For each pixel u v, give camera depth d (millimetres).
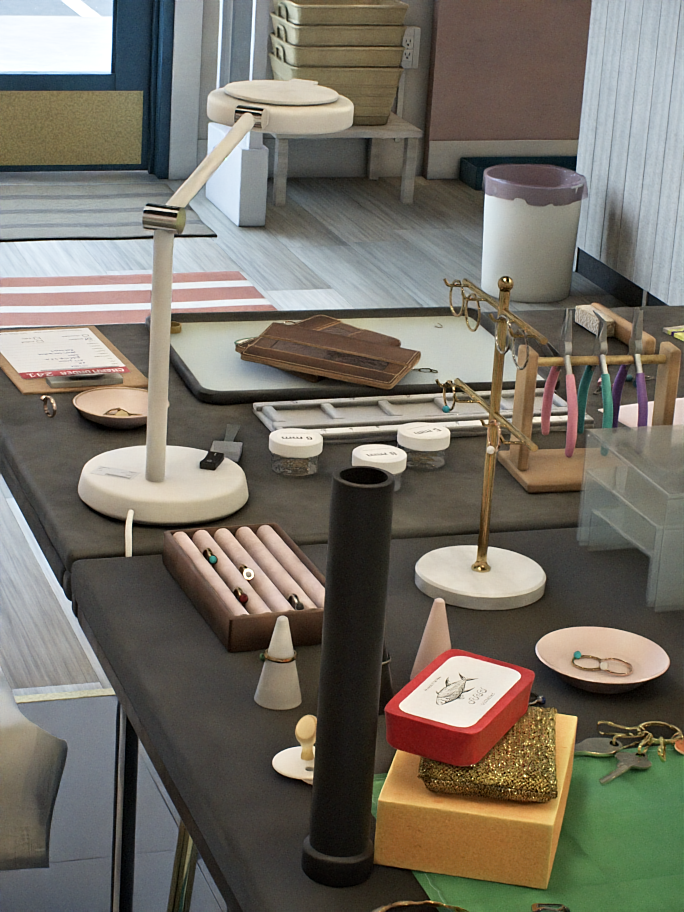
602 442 1996
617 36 5867
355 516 1276
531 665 1656
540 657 1629
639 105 5767
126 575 1765
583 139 6091
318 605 1681
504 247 5882
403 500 1951
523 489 1994
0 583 4015
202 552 1766
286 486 1965
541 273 5886
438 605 1600
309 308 5742
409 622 1714
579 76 7218
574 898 1351
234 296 5777
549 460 2038
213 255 6162
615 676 1633
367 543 1281
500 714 1382
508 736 1406
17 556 4134
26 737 1879
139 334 2352
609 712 1591
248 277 5978
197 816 1454
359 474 1300
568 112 7247
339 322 2370
